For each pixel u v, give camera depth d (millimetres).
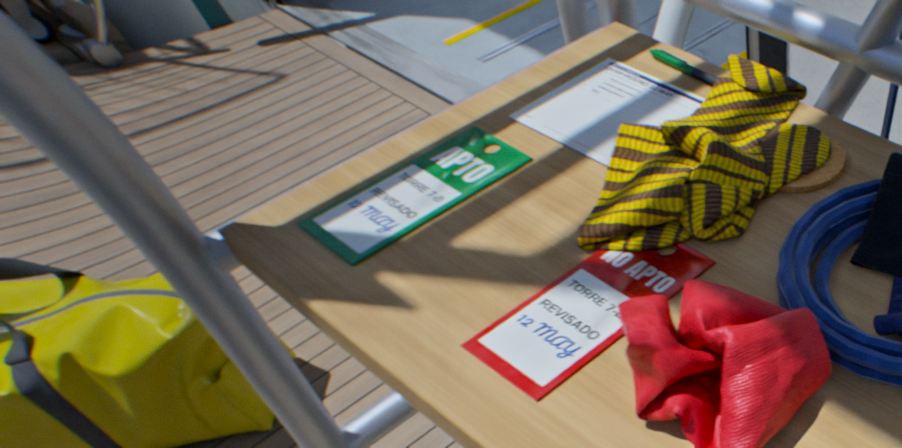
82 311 1531
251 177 2356
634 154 767
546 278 674
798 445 561
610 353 619
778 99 838
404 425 1768
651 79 868
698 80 873
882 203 682
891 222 679
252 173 2368
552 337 626
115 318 1528
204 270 737
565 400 590
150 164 2395
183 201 2285
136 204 673
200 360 1597
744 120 810
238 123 2537
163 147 2450
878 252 679
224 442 1744
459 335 633
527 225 719
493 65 2748
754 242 702
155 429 1639
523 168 773
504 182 759
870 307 649
